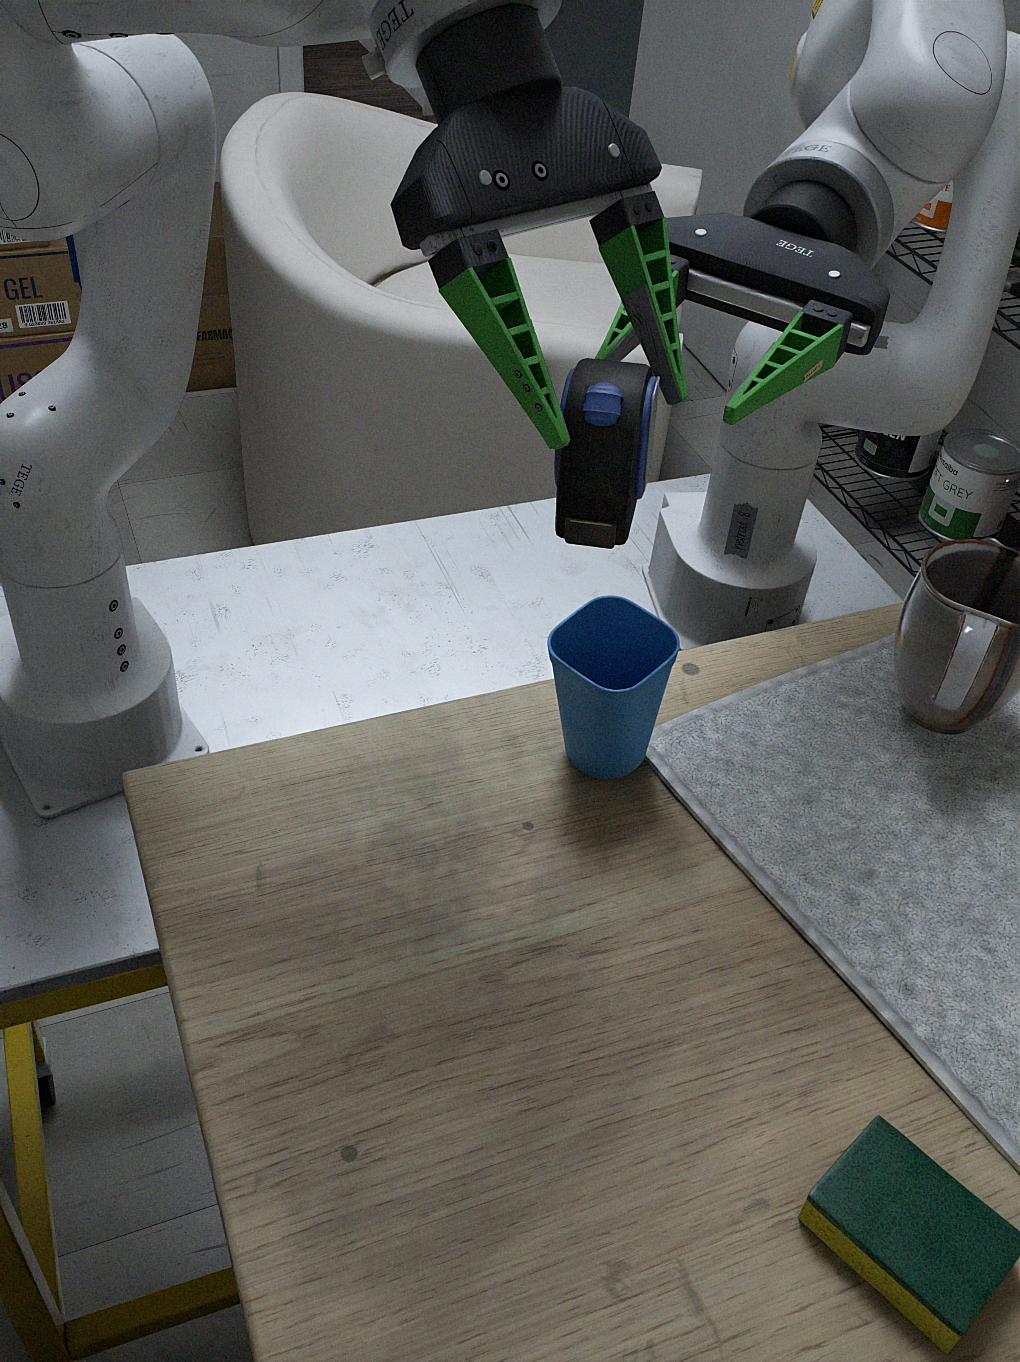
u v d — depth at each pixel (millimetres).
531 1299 529
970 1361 522
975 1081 615
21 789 892
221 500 2491
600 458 514
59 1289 1184
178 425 2685
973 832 737
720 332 2927
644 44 3087
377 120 2268
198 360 2748
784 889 696
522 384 500
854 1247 538
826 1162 583
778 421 926
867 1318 532
